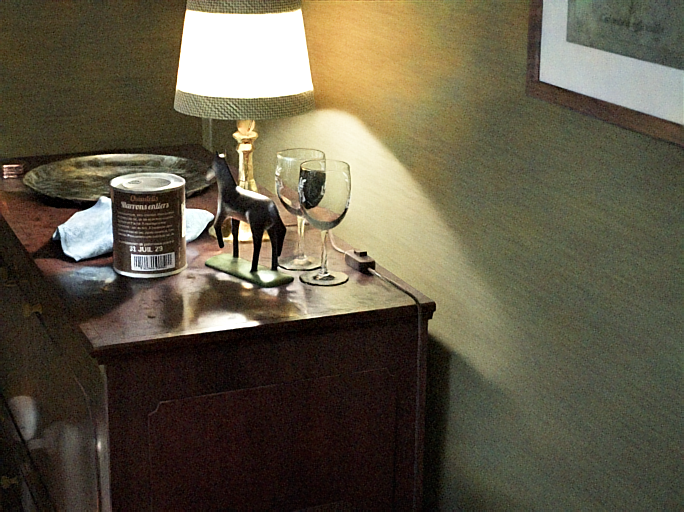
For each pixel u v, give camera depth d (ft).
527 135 4.968
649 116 4.145
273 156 7.532
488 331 5.413
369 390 5.578
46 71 8.053
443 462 5.931
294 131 7.186
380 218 6.273
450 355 5.753
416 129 5.820
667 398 4.339
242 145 6.301
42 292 6.173
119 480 5.241
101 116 8.266
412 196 5.929
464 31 5.327
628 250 4.451
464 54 5.347
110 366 5.089
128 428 5.193
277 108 5.999
